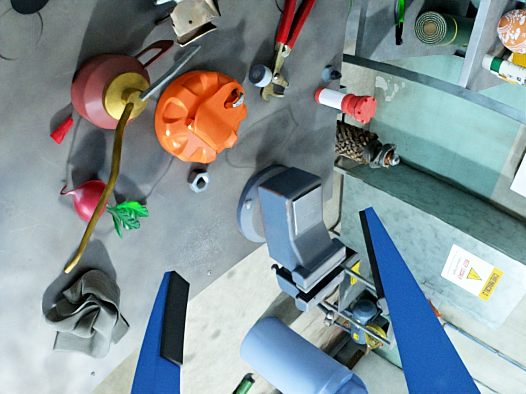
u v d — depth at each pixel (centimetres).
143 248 38.9
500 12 77.3
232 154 45.5
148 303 44.3
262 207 54.2
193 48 20.0
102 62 16.5
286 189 50.5
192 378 194.1
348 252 320.0
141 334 45.3
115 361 41.5
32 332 24.9
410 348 7.3
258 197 53.3
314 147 62.4
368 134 93.0
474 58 83.3
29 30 9.8
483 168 204.3
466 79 88.7
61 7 11.3
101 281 31.8
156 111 29.4
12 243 19.1
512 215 215.0
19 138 15.3
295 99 49.9
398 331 7.5
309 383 219.0
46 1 9.1
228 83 32.4
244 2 29.4
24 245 20.8
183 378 184.9
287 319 280.0
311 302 65.2
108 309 33.3
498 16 78.1
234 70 36.1
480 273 205.0
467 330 316.7
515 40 80.4
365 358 437.6
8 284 19.9
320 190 54.7
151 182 35.0
